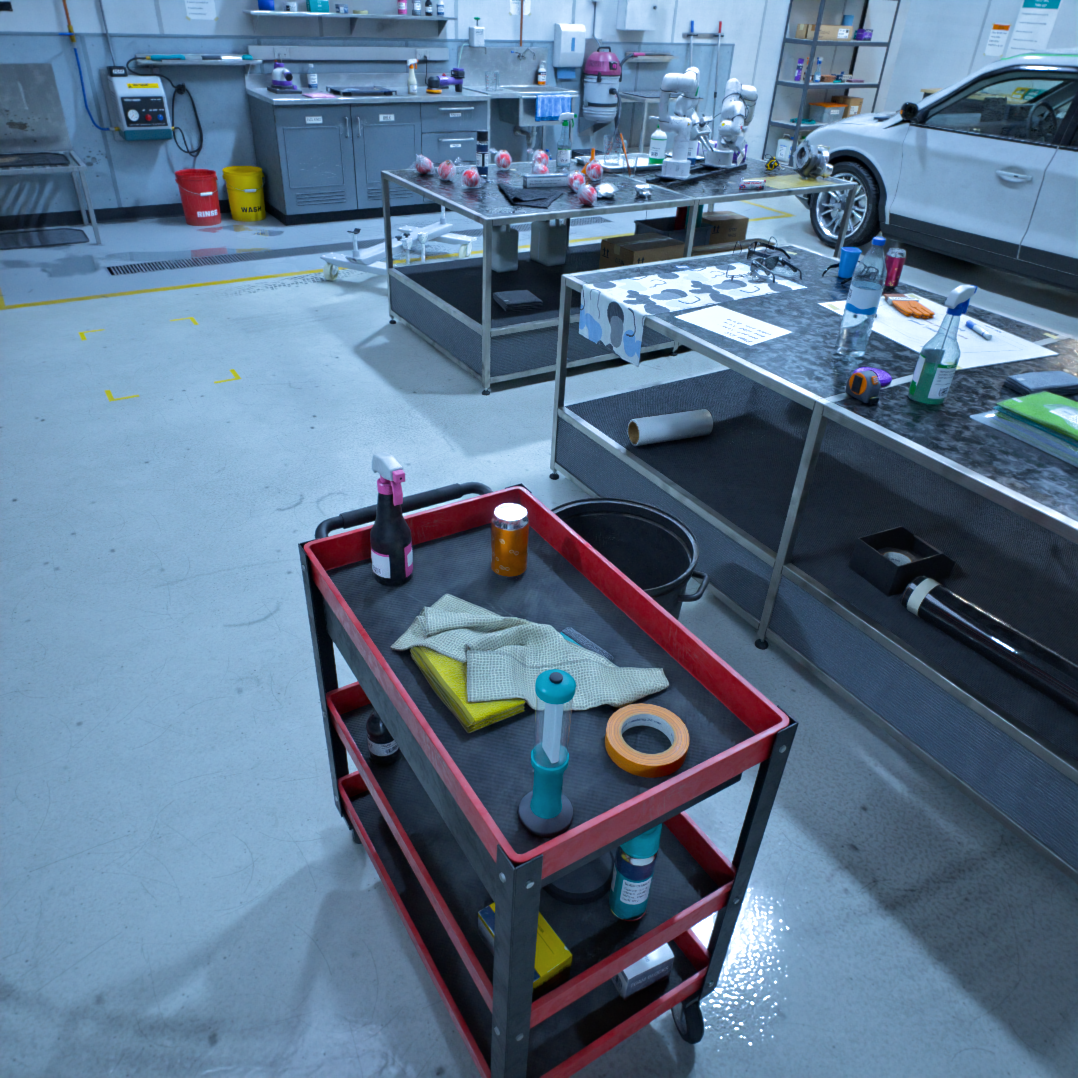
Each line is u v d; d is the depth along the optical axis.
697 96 4.318
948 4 9.215
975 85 5.571
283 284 5.312
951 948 1.762
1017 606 2.249
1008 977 1.714
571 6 7.492
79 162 5.678
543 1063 1.408
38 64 5.718
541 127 7.915
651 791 1.039
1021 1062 1.577
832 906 1.831
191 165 6.516
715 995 1.657
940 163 5.758
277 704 2.263
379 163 6.627
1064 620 2.207
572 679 0.949
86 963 1.655
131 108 5.876
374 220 6.815
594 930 1.336
